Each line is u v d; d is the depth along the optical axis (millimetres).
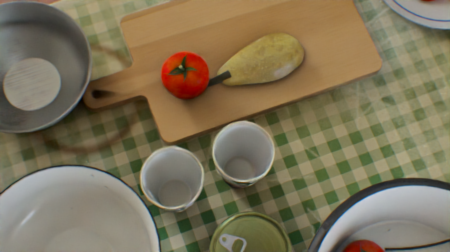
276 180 1000
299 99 1029
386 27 1084
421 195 922
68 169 900
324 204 992
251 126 910
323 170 1008
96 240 960
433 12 1082
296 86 1025
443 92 1053
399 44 1075
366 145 1022
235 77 1011
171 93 986
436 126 1036
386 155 1018
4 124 983
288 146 1017
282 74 1019
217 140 902
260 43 1024
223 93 1018
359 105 1041
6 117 995
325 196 996
